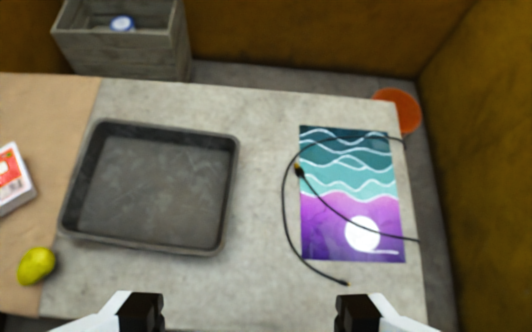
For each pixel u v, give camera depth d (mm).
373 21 1526
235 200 602
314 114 704
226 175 617
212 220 578
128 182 594
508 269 1093
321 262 568
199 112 678
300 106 709
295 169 642
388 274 569
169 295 522
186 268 543
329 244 583
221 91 707
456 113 1494
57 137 621
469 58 1402
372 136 686
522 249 1039
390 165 666
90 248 540
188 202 588
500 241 1153
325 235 589
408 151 1702
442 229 1528
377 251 585
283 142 666
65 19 1234
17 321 1177
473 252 1302
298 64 1846
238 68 1834
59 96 663
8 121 626
